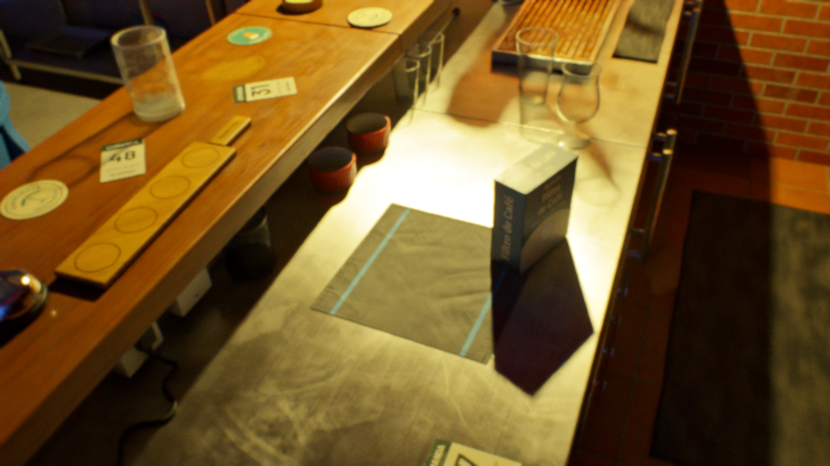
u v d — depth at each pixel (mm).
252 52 1358
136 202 957
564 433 852
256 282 1087
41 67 3557
